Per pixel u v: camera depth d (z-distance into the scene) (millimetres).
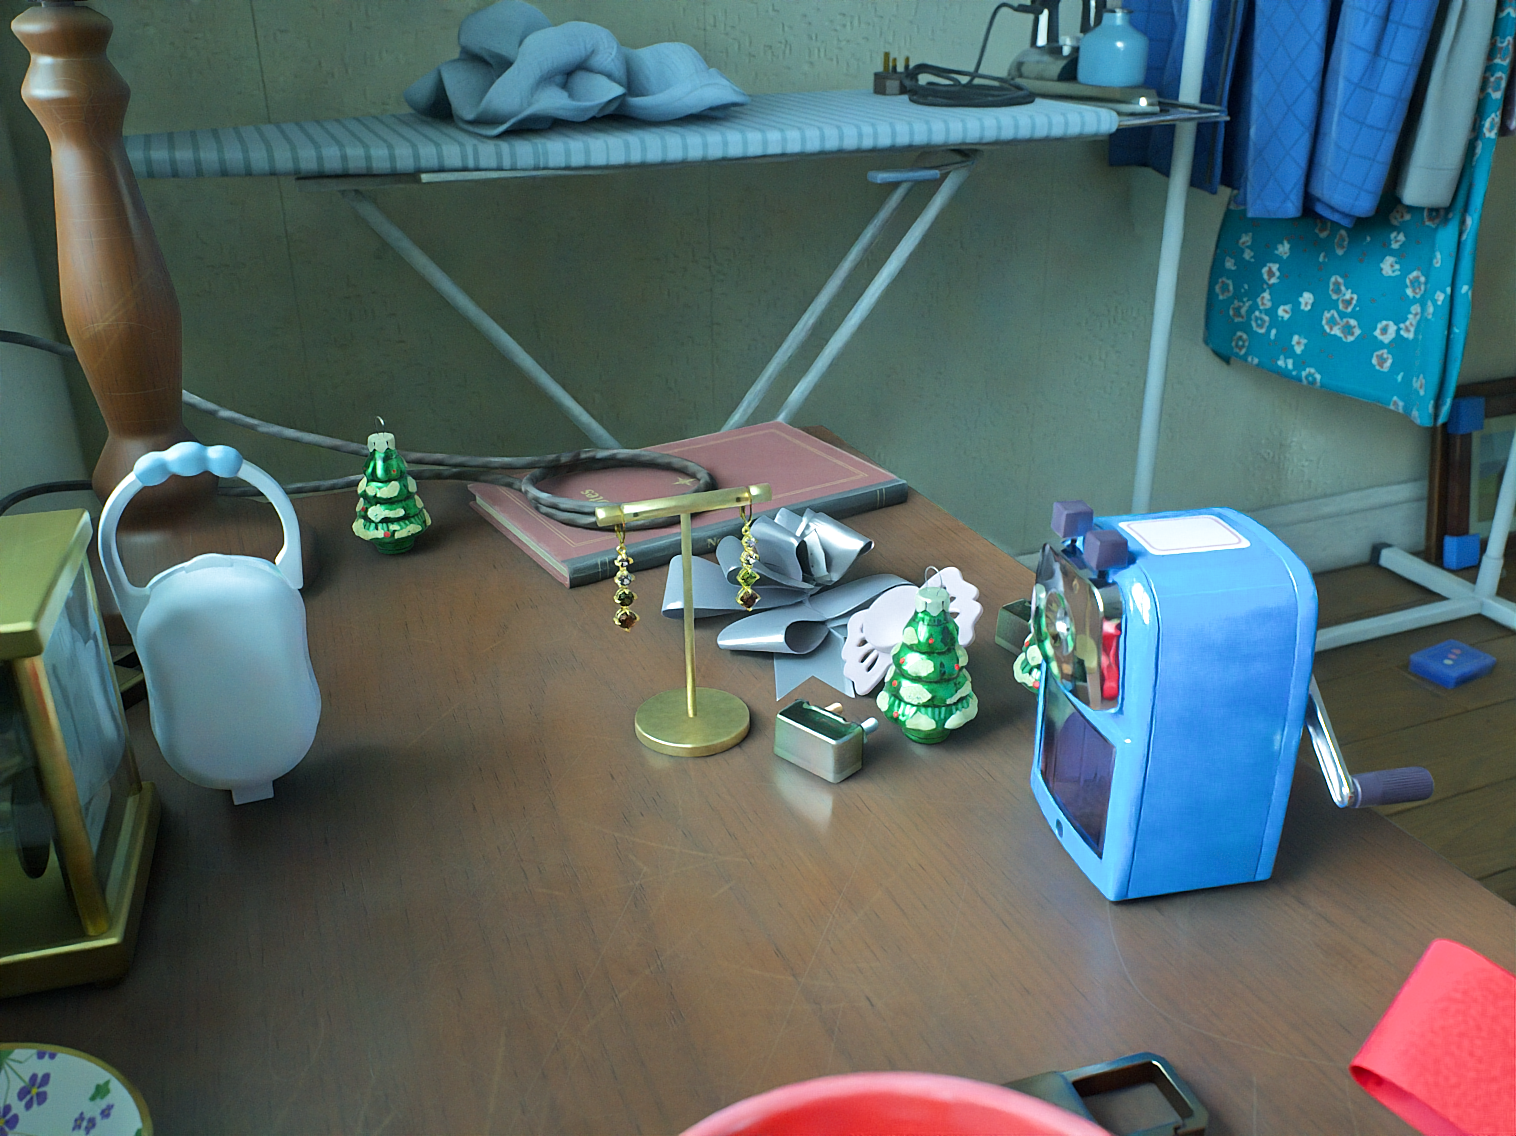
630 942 405
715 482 708
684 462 720
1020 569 647
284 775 489
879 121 1334
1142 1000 381
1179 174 1702
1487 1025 261
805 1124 226
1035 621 431
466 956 399
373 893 427
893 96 1569
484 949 402
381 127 1320
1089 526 405
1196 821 405
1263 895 422
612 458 733
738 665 562
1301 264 1920
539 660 567
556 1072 358
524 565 656
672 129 1286
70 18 524
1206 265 2109
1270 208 1650
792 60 1729
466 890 428
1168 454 2228
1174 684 382
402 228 1624
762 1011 378
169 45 1459
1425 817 1754
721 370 1858
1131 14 1830
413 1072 358
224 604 431
